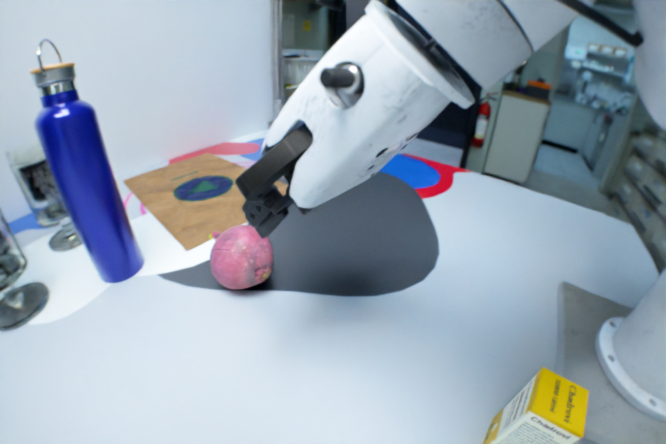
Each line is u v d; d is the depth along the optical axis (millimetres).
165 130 651
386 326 280
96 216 260
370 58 106
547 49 2502
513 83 2897
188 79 649
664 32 50
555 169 3292
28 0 306
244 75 787
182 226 419
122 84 520
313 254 377
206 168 630
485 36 92
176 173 604
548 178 2953
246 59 769
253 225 213
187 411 192
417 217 470
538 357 240
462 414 199
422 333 272
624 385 178
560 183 2848
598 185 2935
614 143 2866
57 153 212
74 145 219
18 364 191
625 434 150
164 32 547
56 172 221
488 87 117
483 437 181
